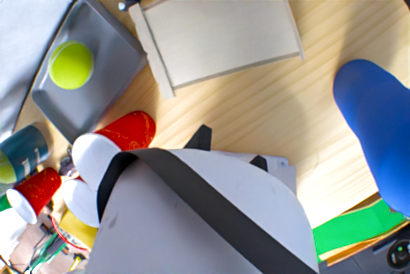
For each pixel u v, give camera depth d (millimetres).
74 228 528
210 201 55
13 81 358
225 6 228
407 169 113
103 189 84
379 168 136
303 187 355
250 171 75
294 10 262
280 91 307
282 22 220
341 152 318
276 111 319
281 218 67
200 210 52
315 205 363
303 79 294
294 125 321
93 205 366
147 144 337
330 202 354
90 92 362
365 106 180
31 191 401
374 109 162
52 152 458
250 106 325
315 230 1458
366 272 1550
